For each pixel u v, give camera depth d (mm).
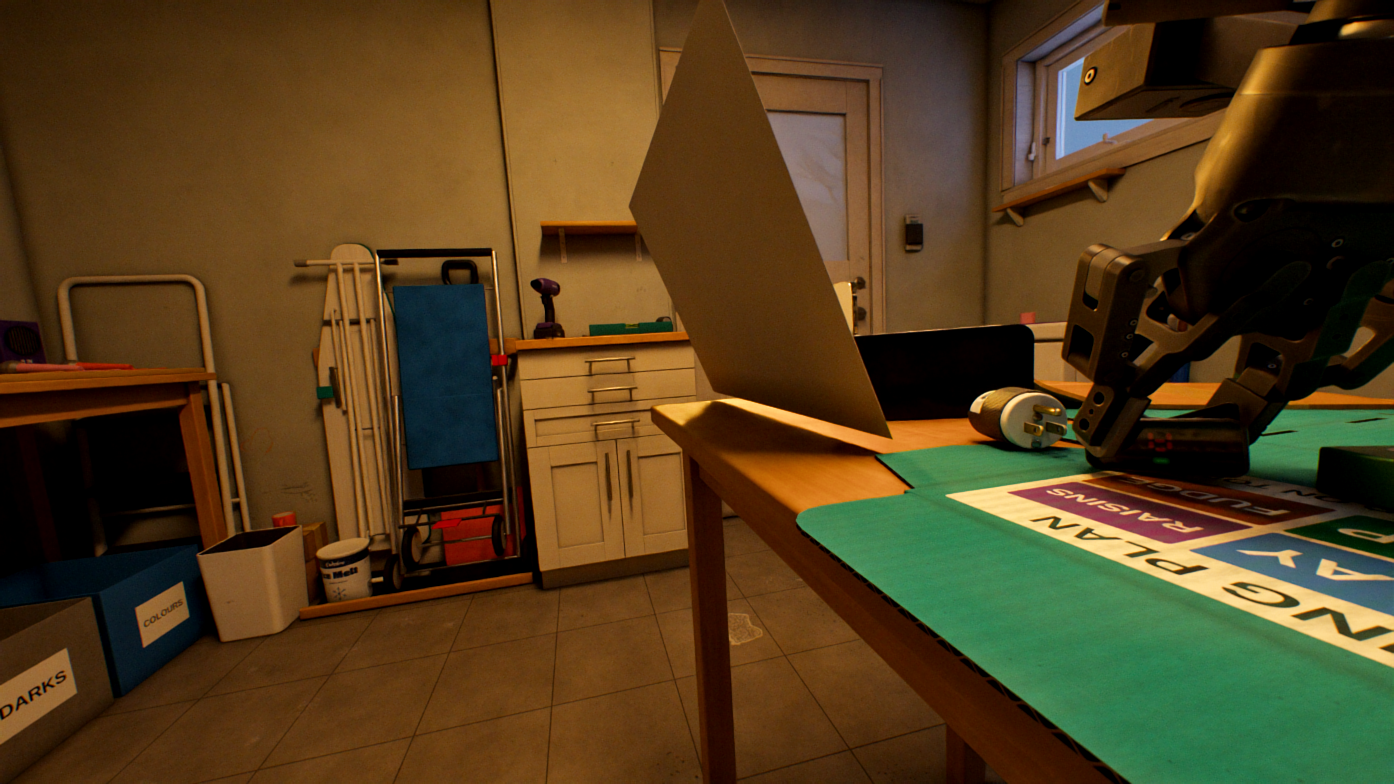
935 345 431
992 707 122
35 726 1048
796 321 358
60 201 1587
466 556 1899
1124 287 186
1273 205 167
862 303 2294
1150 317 213
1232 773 80
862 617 275
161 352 1692
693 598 694
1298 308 187
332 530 1874
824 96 2146
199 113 1647
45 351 1614
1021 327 420
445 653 1343
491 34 1822
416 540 1653
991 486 233
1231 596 130
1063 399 442
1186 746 85
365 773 962
